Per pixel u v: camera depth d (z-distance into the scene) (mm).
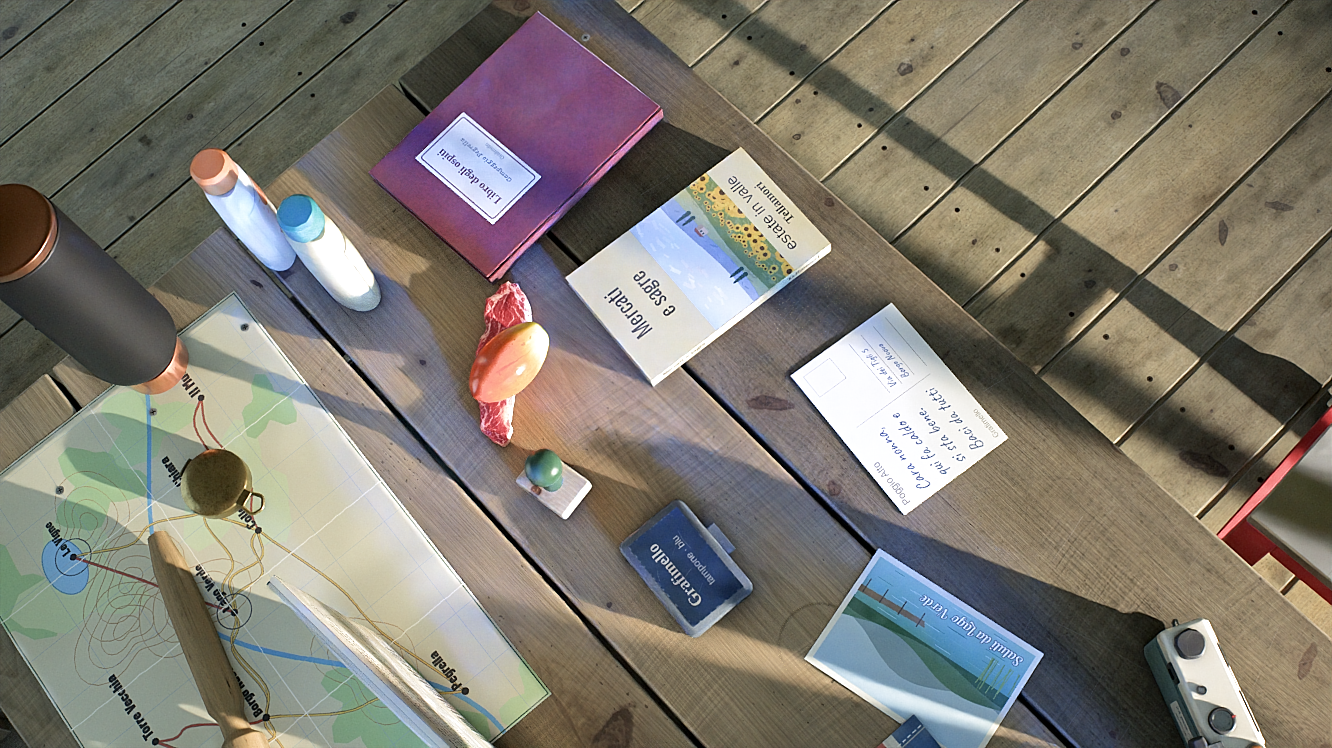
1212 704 1019
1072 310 1998
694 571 1142
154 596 1200
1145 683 1092
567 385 1223
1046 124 2095
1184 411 1934
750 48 2190
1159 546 1125
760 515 1168
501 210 1265
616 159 1281
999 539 1141
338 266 1175
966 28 2162
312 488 1216
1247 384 1937
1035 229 2043
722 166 1259
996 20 2161
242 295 1284
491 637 1158
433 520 1196
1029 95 2114
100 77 2302
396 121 1326
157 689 1173
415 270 1274
